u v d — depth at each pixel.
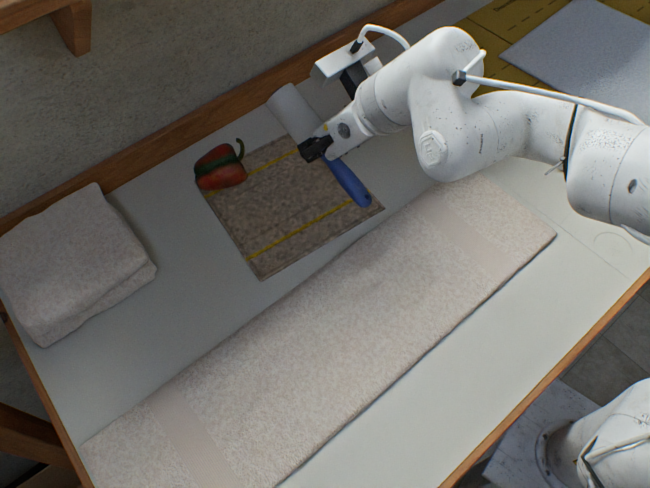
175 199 0.876
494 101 0.509
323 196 0.864
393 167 0.901
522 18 1.116
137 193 0.887
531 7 1.138
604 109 0.413
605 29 1.079
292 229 0.828
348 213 0.842
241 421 0.657
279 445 0.639
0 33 0.430
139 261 0.733
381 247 0.797
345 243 0.816
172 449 0.640
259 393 0.676
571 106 0.476
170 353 0.722
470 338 0.721
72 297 0.689
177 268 0.800
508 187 0.868
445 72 0.474
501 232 0.805
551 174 0.881
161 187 0.892
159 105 0.861
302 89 1.022
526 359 0.701
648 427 0.529
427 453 0.638
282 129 0.961
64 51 0.692
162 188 0.891
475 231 0.808
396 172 0.894
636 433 0.529
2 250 0.733
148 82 0.816
